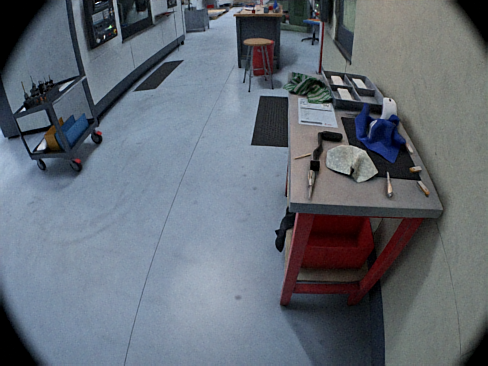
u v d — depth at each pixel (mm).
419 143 807
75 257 1478
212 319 1251
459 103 516
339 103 975
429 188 667
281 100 2842
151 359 1058
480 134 430
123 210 1790
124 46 2931
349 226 1259
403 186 677
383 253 902
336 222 1246
